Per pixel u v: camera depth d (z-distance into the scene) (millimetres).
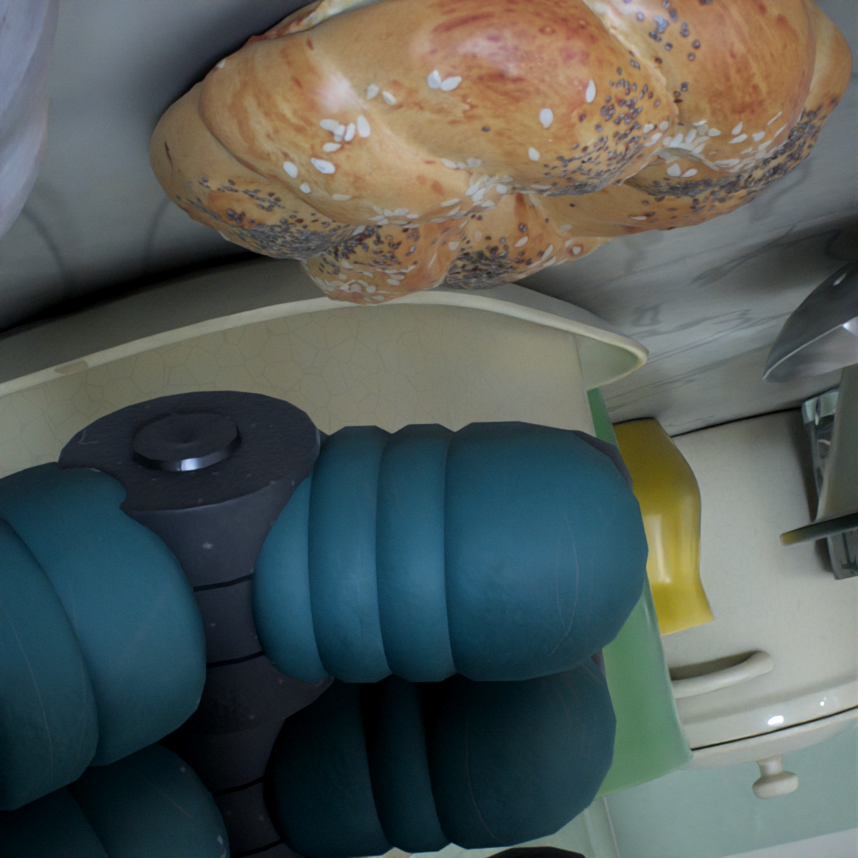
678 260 446
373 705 101
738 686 951
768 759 1018
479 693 100
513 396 399
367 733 101
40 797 87
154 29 206
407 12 194
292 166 202
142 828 97
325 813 101
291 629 89
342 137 198
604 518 88
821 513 678
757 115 213
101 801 96
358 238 231
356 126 198
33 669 81
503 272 253
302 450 91
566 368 449
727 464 965
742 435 968
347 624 88
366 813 101
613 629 90
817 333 435
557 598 87
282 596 88
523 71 195
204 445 91
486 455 89
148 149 250
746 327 598
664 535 804
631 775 576
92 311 321
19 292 312
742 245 443
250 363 326
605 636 90
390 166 201
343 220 212
